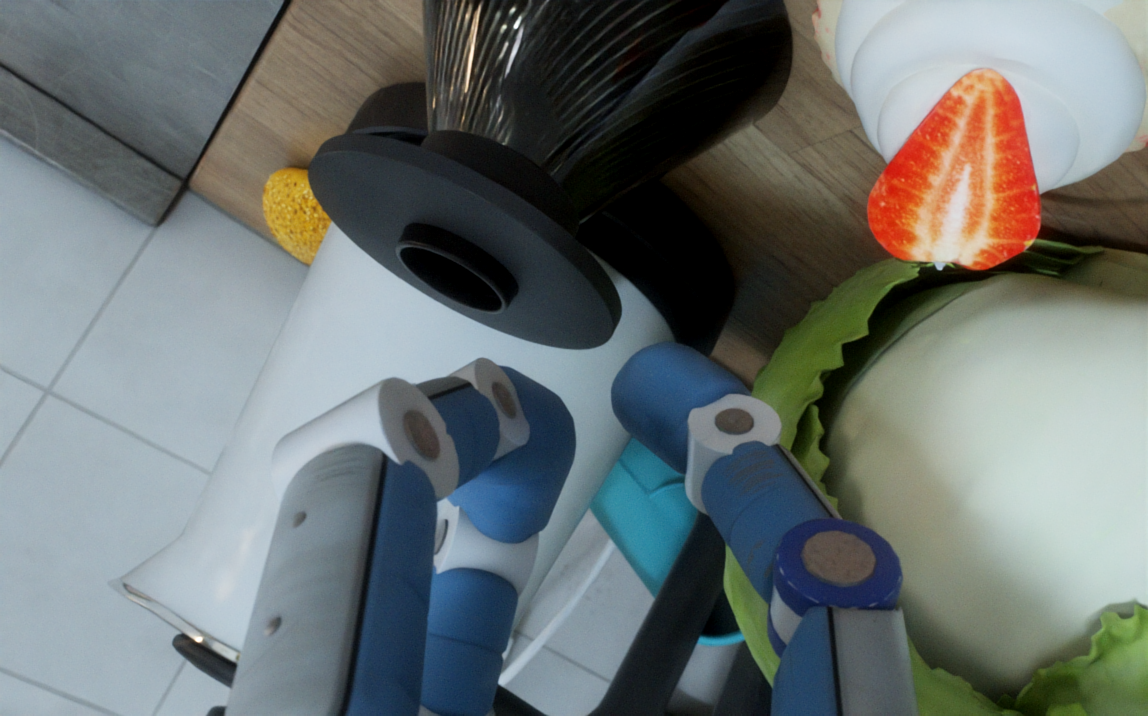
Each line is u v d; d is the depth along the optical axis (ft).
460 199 0.762
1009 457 0.695
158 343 2.102
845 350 0.927
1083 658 0.668
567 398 1.202
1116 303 0.737
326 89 1.398
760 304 1.382
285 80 1.433
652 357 0.617
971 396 0.728
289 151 1.674
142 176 2.058
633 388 0.615
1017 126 0.557
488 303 0.917
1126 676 0.684
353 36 1.231
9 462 1.974
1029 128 0.561
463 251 0.831
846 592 0.474
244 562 1.134
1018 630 0.711
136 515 2.071
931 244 0.600
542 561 1.261
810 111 0.961
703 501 0.569
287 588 0.355
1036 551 0.686
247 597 1.120
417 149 0.754
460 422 0.475
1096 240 0.946
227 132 1.727
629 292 1.232
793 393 0.842
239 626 1.114
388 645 0.343
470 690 0.564
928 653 0.756
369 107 1.299
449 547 0.581
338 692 0.319
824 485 0.773
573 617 2.507
